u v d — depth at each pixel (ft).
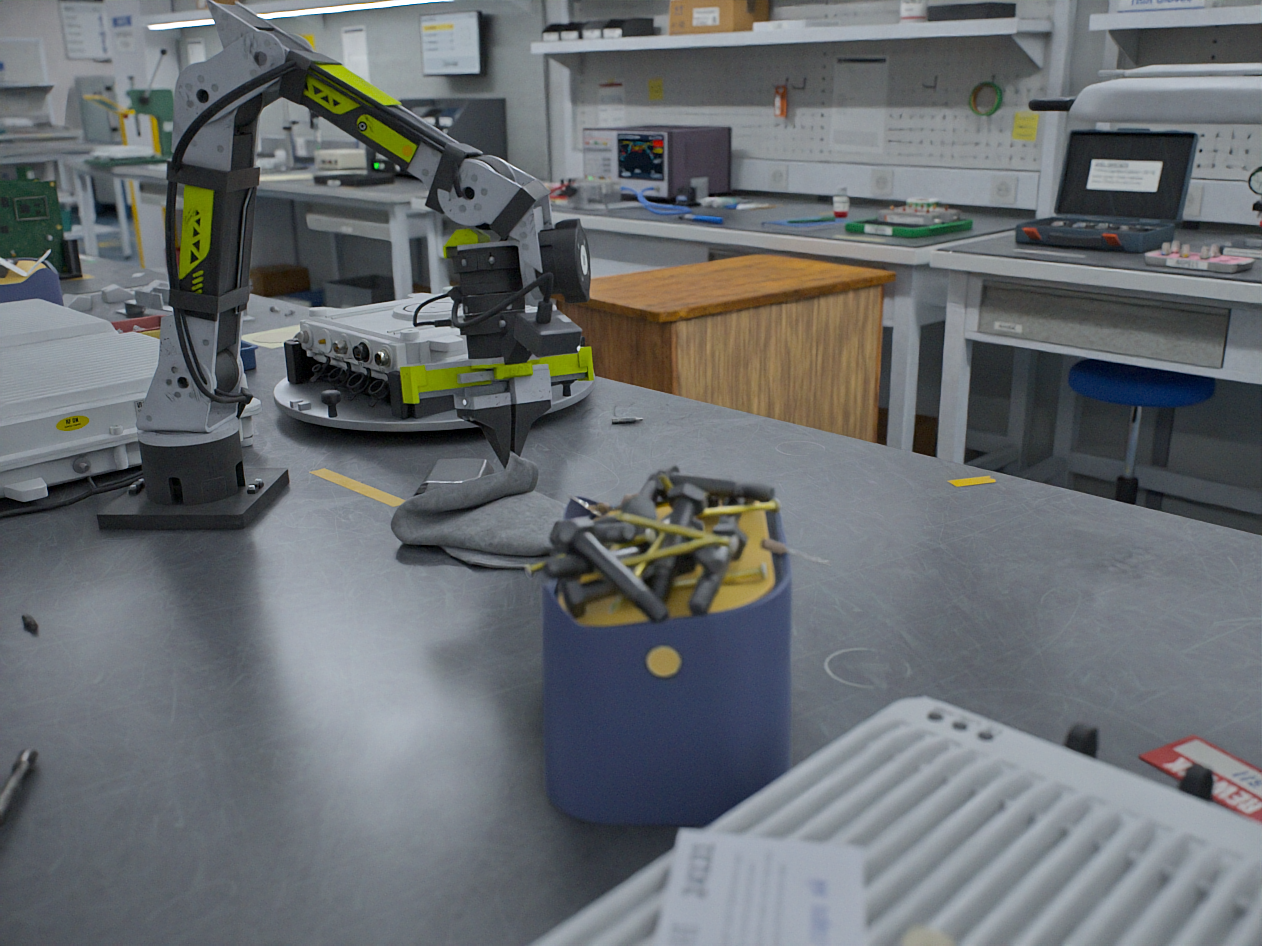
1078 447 11.638
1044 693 2.627
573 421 4.779
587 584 2.159
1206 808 1.734
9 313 5.491
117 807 2.269
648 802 2.172
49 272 6.111
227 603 3.154
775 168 13.177
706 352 8.344
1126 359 8.549
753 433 4.577
